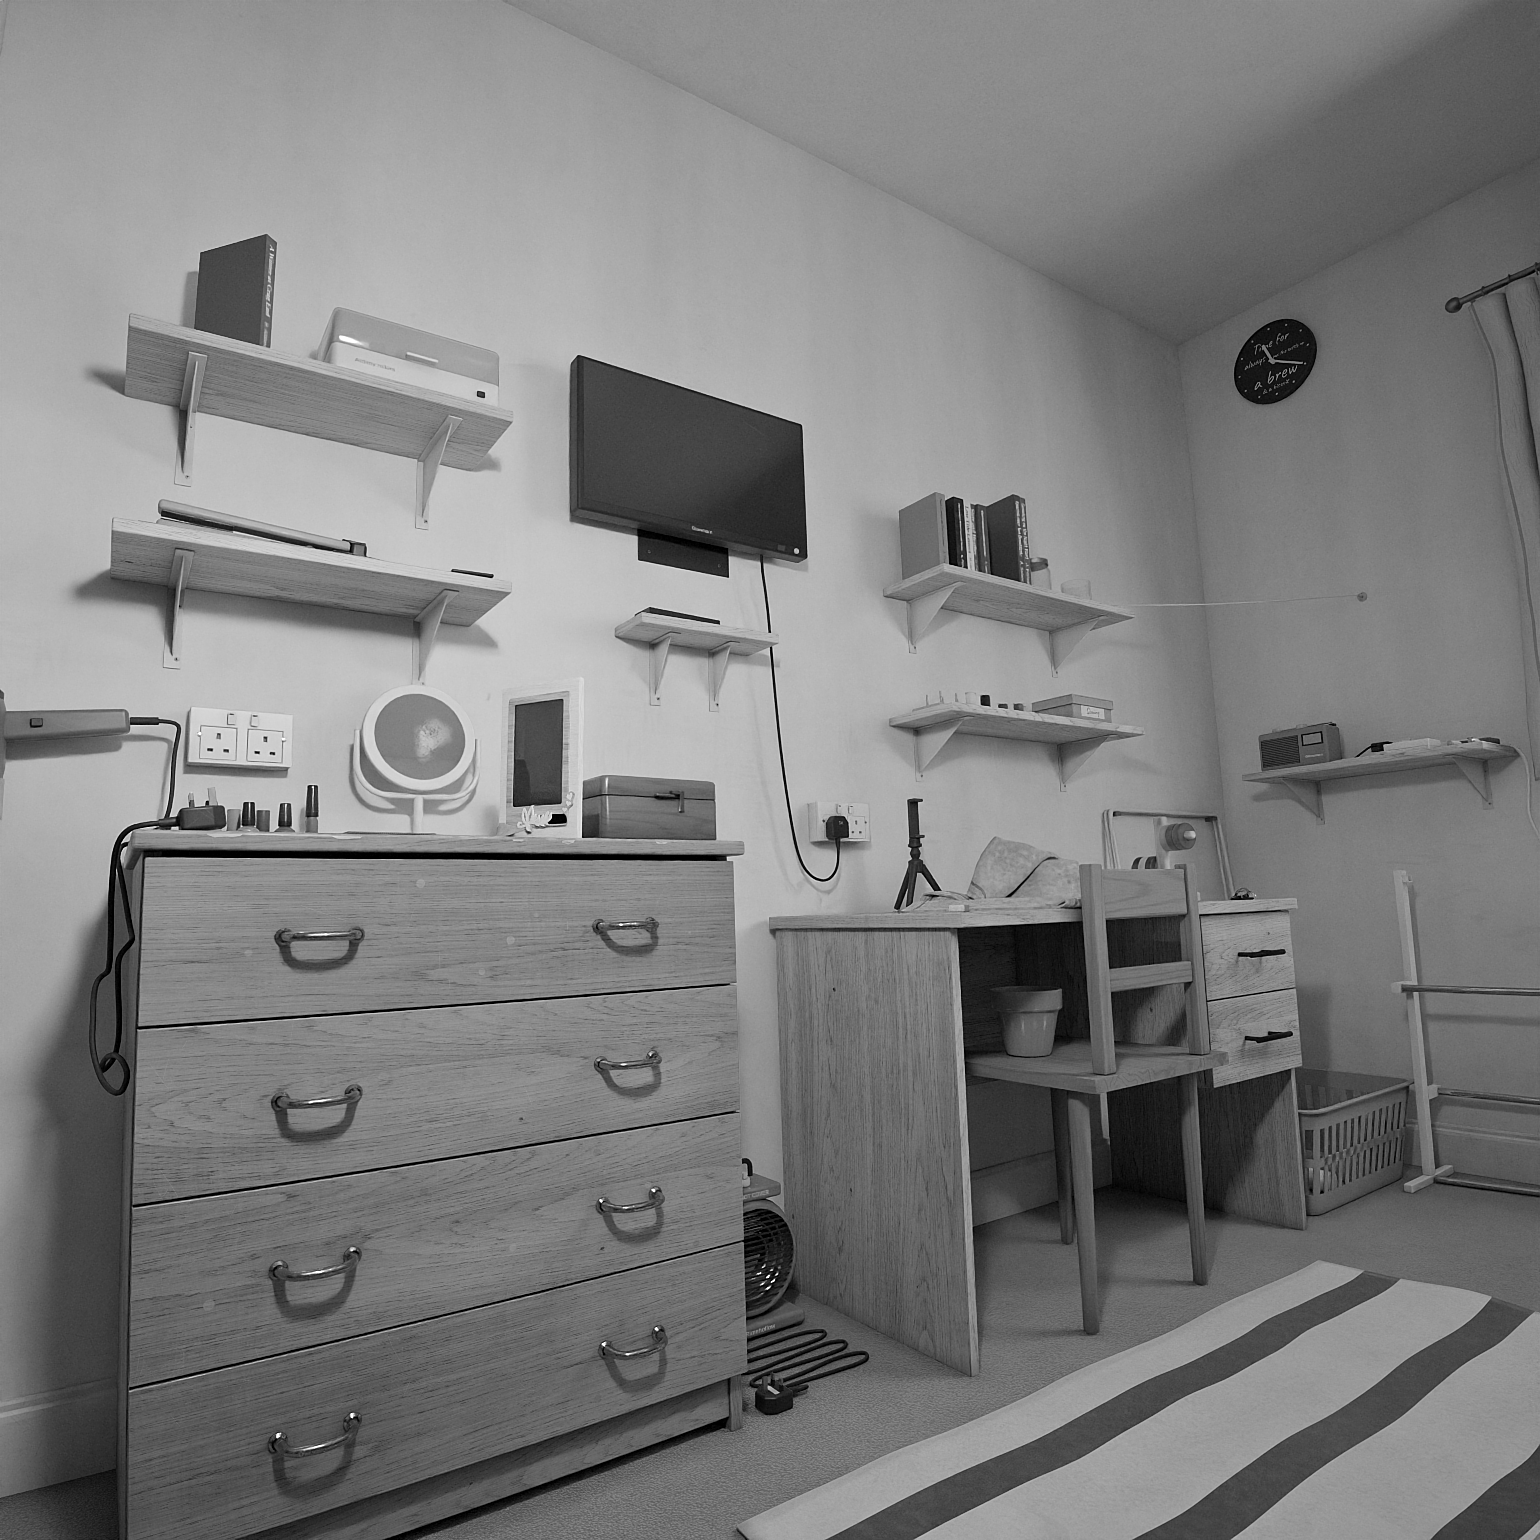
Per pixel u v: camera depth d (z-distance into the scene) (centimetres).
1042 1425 135.4
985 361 270.4
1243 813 305.5
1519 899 242.7
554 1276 124.8
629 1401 128.2
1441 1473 118.5
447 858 134.9
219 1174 105.1
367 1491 109.0
